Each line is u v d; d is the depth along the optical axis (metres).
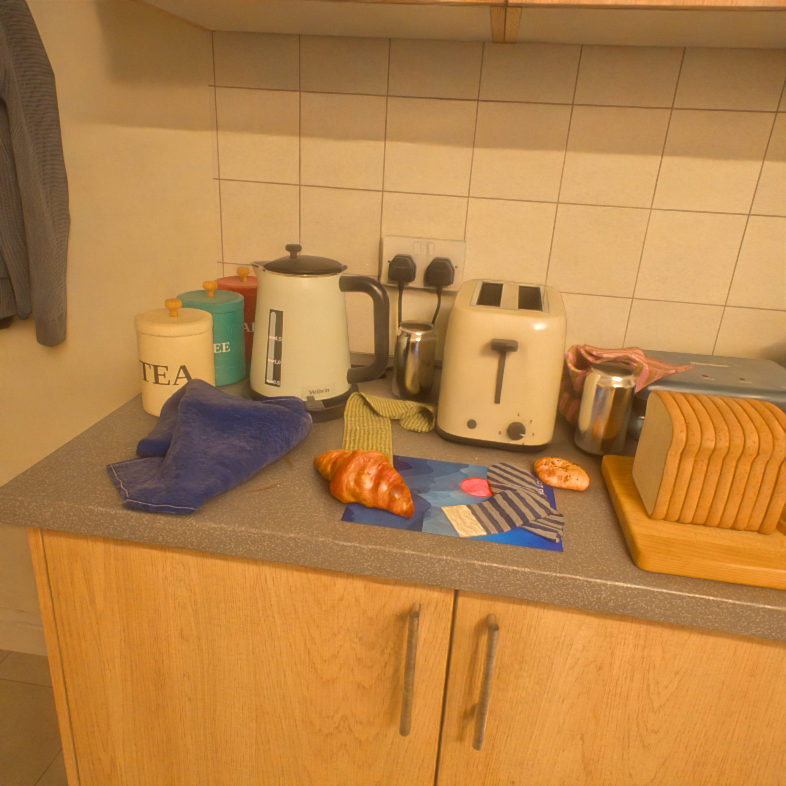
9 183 1.109
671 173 1.037
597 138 1.036
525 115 1.041
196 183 1.174
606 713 0.723
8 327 1.300
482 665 0.728
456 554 0.643
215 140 1.135
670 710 0.707
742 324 1.102
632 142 1.030
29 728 1.463
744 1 0.698
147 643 0.800
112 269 1.262
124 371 1.340
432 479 0.782
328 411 0.919
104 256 1.255
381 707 0.775
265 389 0.918
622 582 0.617
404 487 0.698
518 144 1.058
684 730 0.713
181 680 0.813
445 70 1.037
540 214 1.091
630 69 0.996
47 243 1.144
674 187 1.044
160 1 0.849
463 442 0.869
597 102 1.018
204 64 1.100
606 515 0.729
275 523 0.676
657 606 0.617
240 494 0.727
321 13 0.853
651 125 1.018
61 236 1.195
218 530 0.671
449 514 0.705
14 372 1.384
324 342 0.900
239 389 1.025
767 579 0.618
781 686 0.673
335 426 0.913
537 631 0.699
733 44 0.923
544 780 0.773
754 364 0.970
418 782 0.809
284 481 0.760
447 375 0.857
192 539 0.681
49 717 1.491
